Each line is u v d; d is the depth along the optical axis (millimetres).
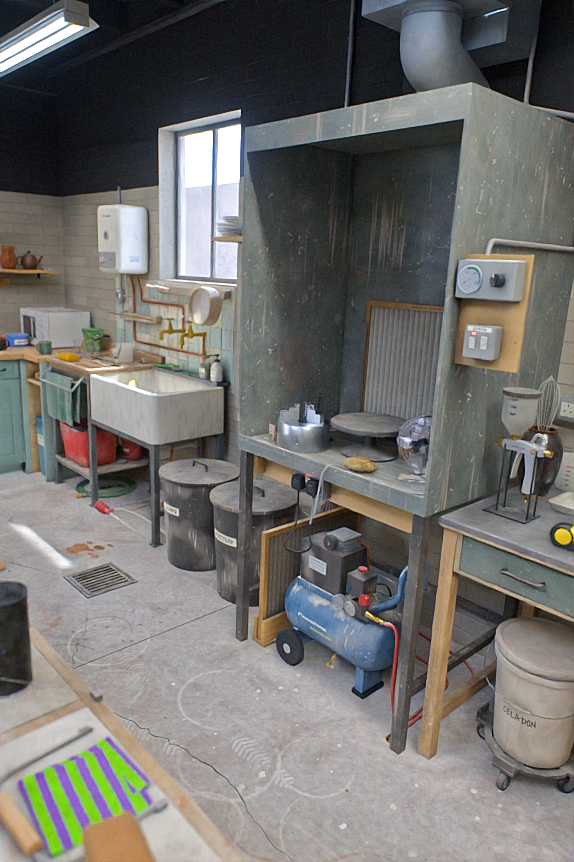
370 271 2635
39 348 4416
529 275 1616
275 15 3054
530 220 1926
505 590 1809
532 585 1707
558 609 1698
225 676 2499
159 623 2845
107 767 1062
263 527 2884
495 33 2080
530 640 2007
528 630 2065
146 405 3428
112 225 4011
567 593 1673
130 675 2481
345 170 2584
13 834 924
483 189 1726
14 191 4780
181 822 973
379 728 2251
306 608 2480
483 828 1863
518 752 1991
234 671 2532
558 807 1948
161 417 3433
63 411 4124
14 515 3955
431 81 2112
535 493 2085
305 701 2375
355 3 2689
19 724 1162
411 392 2555
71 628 2778
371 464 2170
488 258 1690
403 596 2333
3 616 1184
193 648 2671
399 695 2087
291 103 3059
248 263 2358
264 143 2171
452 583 1952
